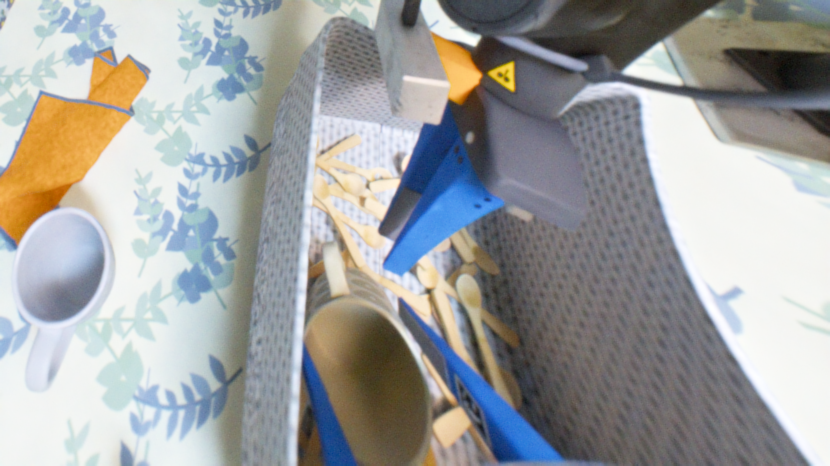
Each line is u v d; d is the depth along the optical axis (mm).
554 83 256
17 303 402
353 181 533
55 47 632
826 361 507
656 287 355
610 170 387
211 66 618
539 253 460
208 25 647
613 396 404
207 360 468
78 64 620
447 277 498
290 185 376
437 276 487
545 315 452
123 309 488
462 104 287
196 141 571
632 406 392
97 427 447
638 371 383
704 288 328
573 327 427
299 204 351
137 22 650
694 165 568
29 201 534
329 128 574
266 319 353
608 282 393
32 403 456
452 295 480
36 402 456
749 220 548
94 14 656
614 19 219
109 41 636
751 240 540
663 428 376
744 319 512
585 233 410
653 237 351
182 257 511
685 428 364
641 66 620
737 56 612
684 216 544
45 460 441
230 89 602
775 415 311
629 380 390
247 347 472
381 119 551
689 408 357
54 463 440
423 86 251
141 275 503
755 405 318
